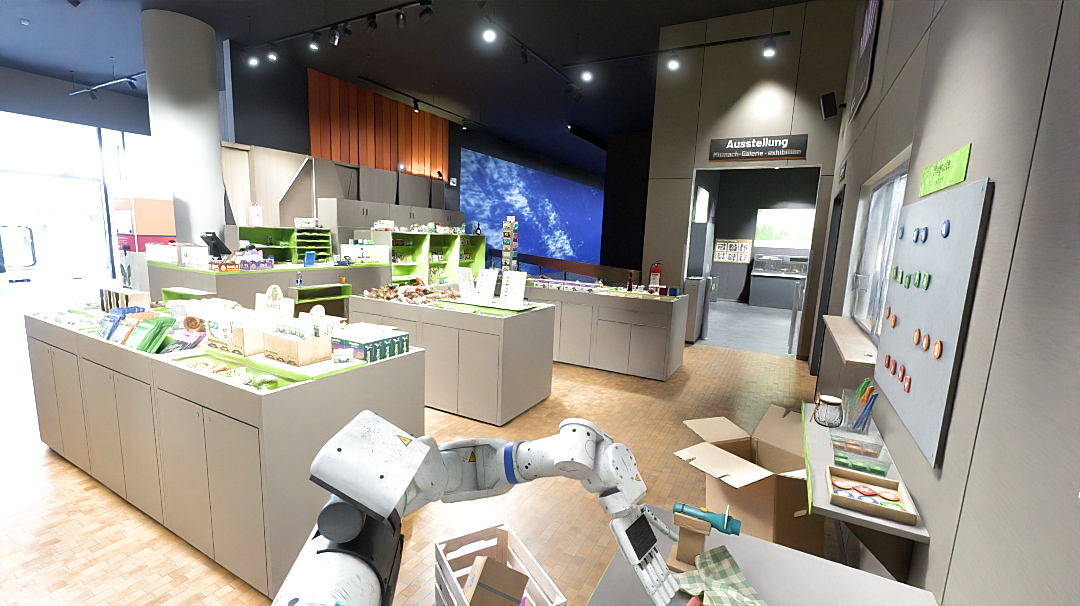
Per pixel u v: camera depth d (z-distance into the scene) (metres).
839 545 2.367
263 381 1.994
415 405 2.469
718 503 2.342
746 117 6.205
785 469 2.322
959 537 1.024
